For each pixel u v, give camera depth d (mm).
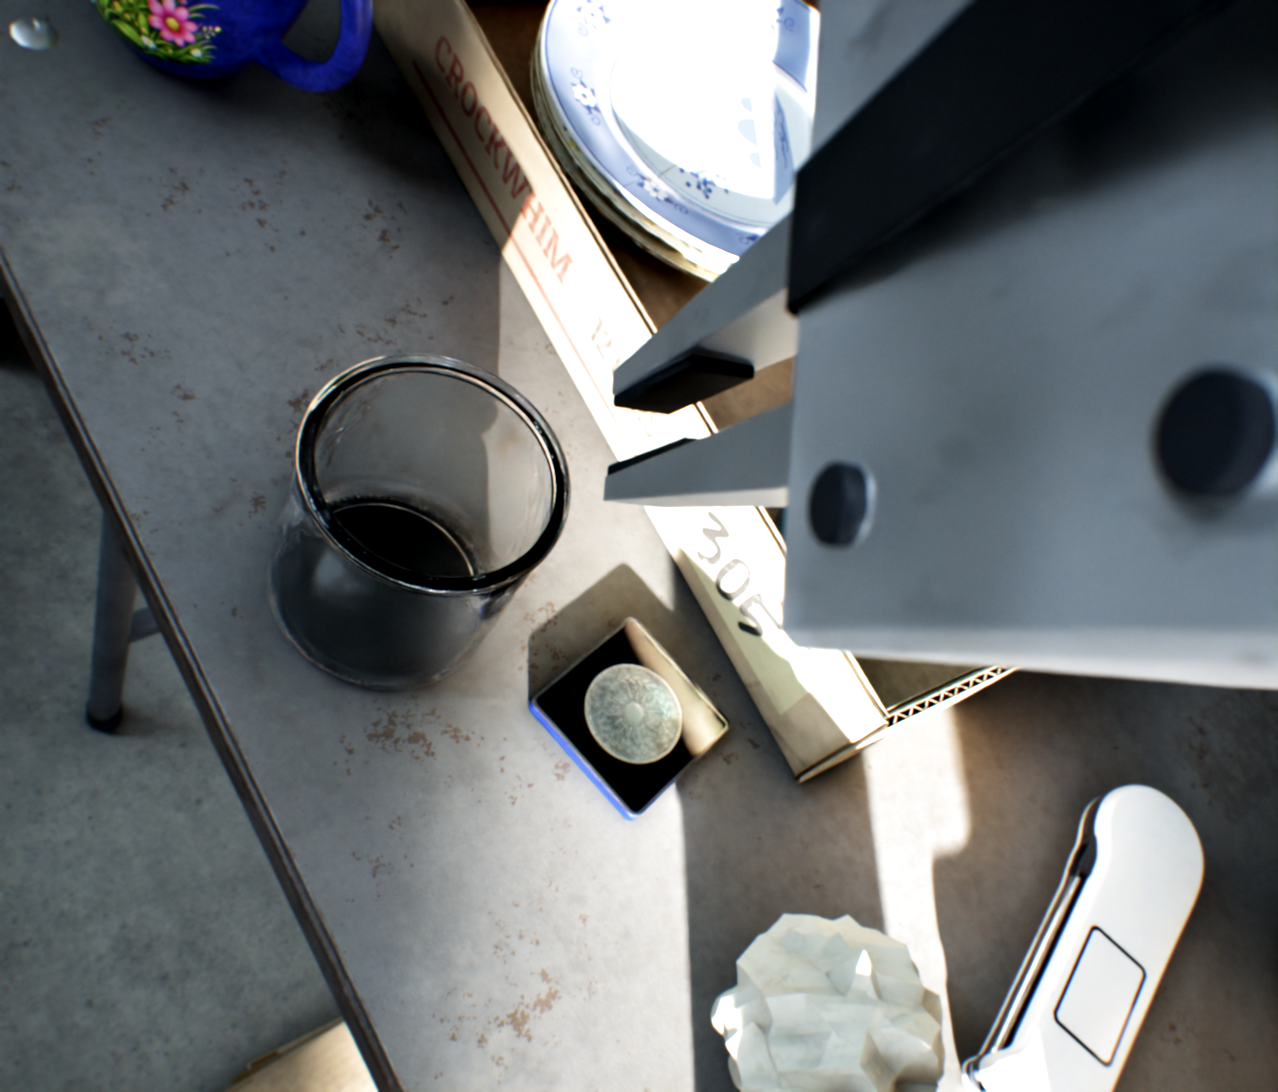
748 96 599
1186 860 490
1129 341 62
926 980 441
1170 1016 476
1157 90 62
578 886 407
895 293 83
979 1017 443
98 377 425
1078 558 63
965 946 454
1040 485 67
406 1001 370
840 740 430
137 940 1012
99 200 459
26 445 1171
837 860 450
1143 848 485
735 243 528
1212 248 57
